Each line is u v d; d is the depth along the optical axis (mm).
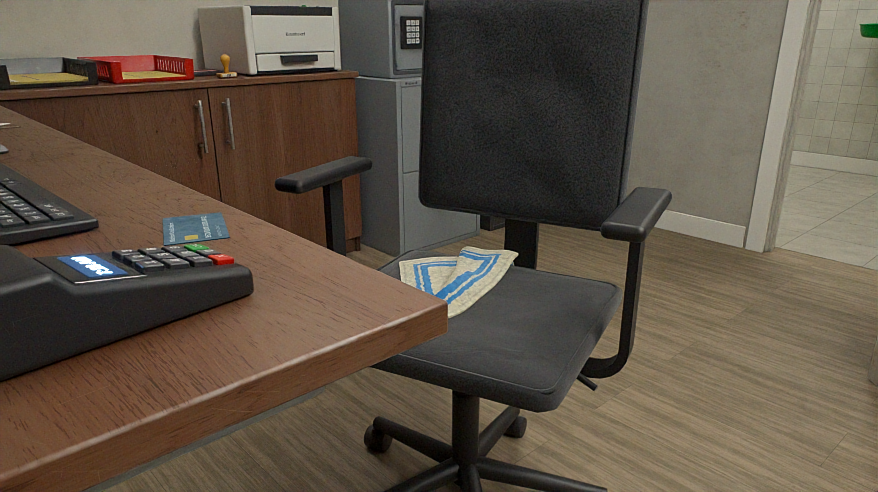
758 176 2614
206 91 2095
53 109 1819
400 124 2444
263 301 437
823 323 2057
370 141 2583
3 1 2051
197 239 559
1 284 332
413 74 2542
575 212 1198
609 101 1125
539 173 1213
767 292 2290
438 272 1211
